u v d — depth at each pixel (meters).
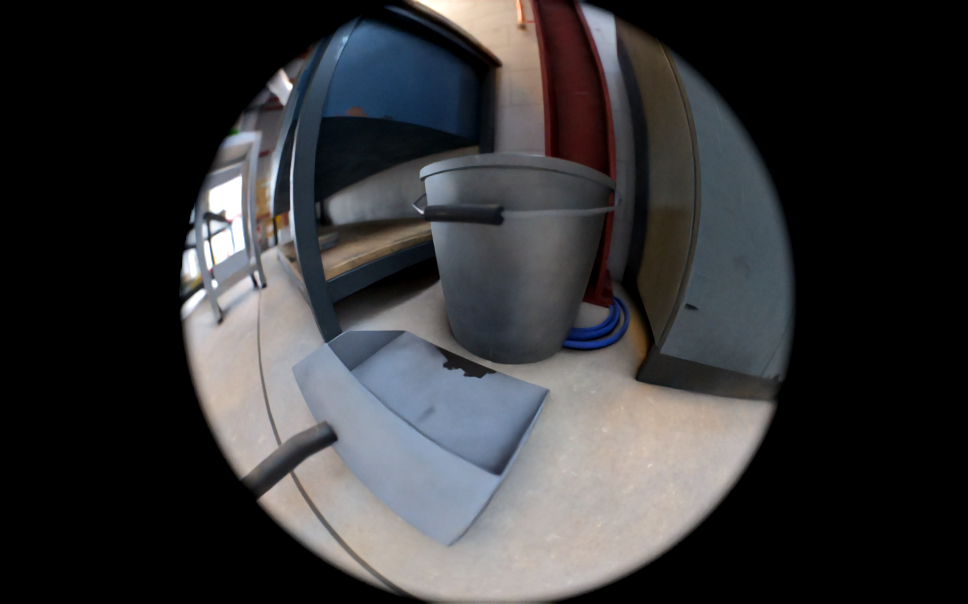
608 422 0.187
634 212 0.457
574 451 0.162
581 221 0.188
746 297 0.085
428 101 0.312
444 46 0.210
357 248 0.359
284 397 0.162
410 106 0.282
